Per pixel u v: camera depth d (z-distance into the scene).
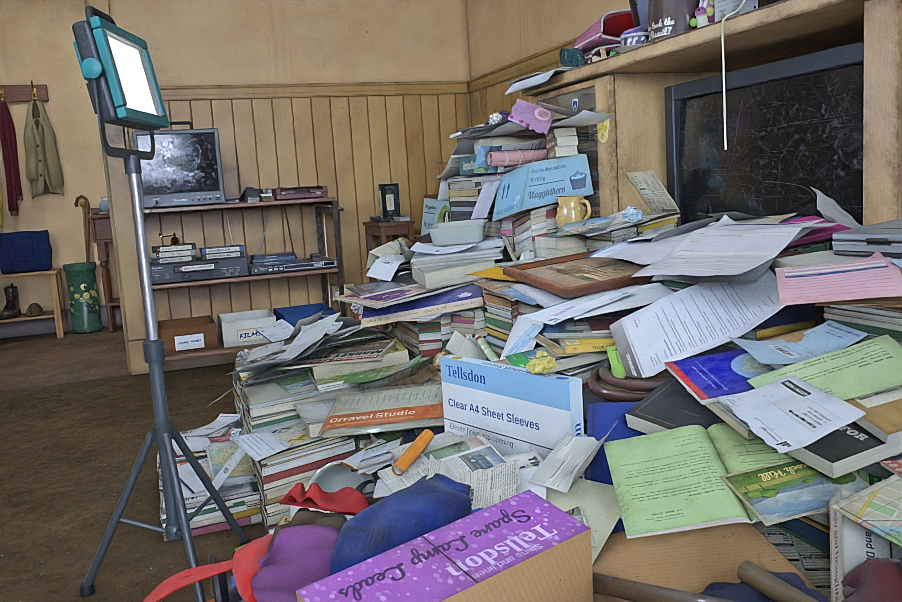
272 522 1.997
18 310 5.401
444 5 4.357
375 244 4.355
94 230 5.268
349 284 4.305
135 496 2.320
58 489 2.420
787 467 1.025
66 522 2.158
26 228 5.490
